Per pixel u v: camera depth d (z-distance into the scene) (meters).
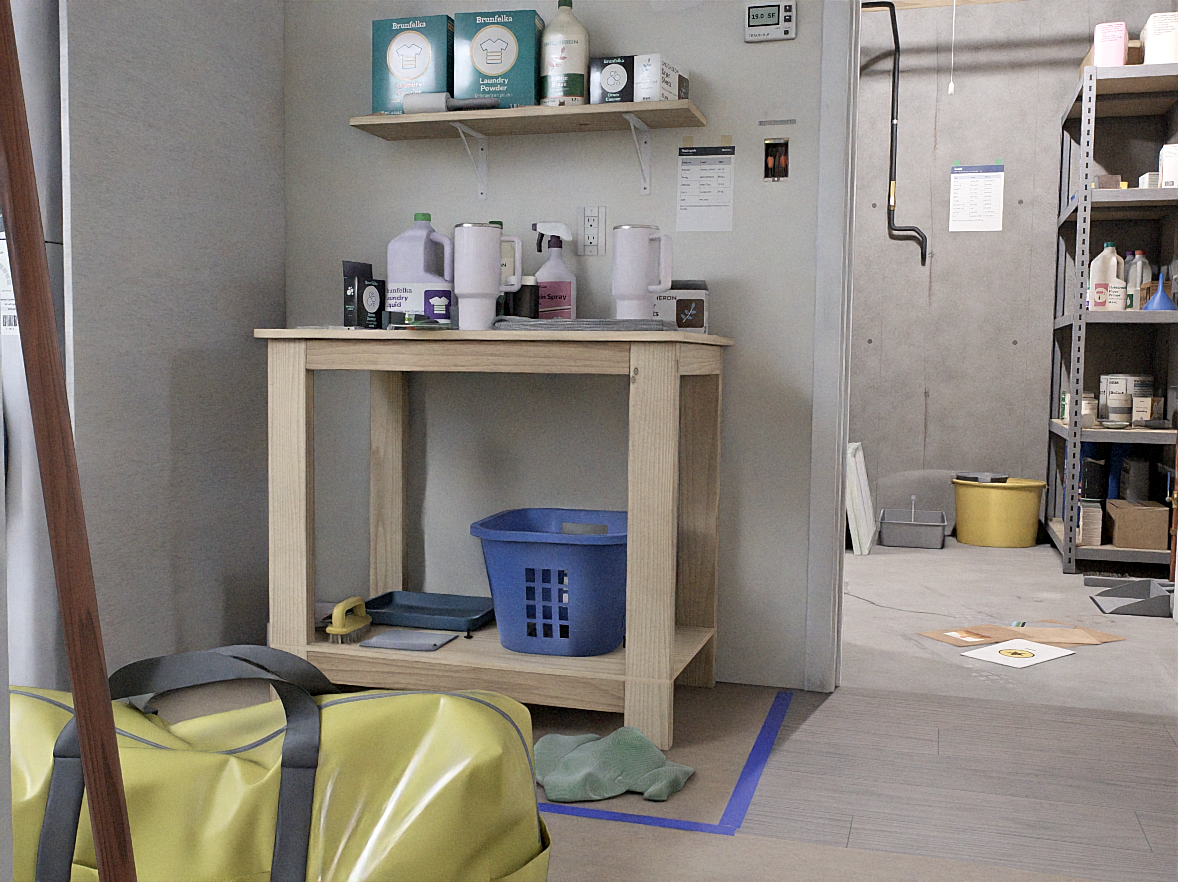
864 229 5.199
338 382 2.977
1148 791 2.061
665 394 2.193
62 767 1.283
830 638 2.642
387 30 2.731
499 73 2.665
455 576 2.917
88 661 0.813
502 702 1.438
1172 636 3.259
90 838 1.263
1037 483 4.797
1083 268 4.140
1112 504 4.424
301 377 2.416
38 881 1.251
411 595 2.852
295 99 2.961
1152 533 4.177
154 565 2.535
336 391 2.980
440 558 2.926
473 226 2.444
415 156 2.875
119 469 2.416
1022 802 2.001
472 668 2.345
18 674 2.298
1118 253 4.905
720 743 2.286
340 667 2.433
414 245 2.732
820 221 2.587
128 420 2.438
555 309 2.688
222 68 2.710
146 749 1.314
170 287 2.555
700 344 2.402
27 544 2.272
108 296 2.367
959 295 5.100
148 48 2.458
